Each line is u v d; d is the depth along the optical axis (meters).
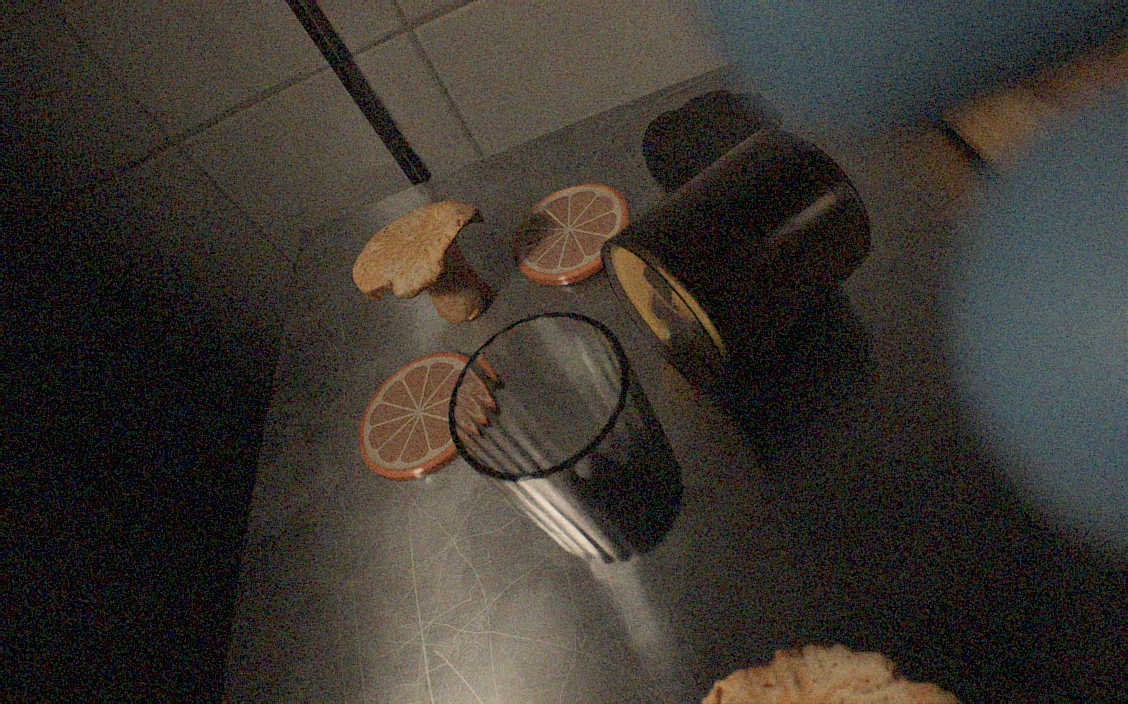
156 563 0.785
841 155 0.371
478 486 0.329
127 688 0.686
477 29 0.438
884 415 0.279
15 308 0.567
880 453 0.270
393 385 0.379
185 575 0.823
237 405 0.724
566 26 0.444
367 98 0.466
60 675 0.616
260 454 0.396
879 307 0.309
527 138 0.510
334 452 0.376
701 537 0.277
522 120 0.497
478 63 0.457
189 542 0.848
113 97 0.433
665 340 0.332
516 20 0.437
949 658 0.220
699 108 0.428
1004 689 0.209
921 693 0.173
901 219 0.333
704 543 0.275
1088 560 0.220
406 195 0.500
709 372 0.309
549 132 0.508
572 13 0.438
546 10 0.434
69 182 0.478
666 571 0.274
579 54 0.462
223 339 0.639
